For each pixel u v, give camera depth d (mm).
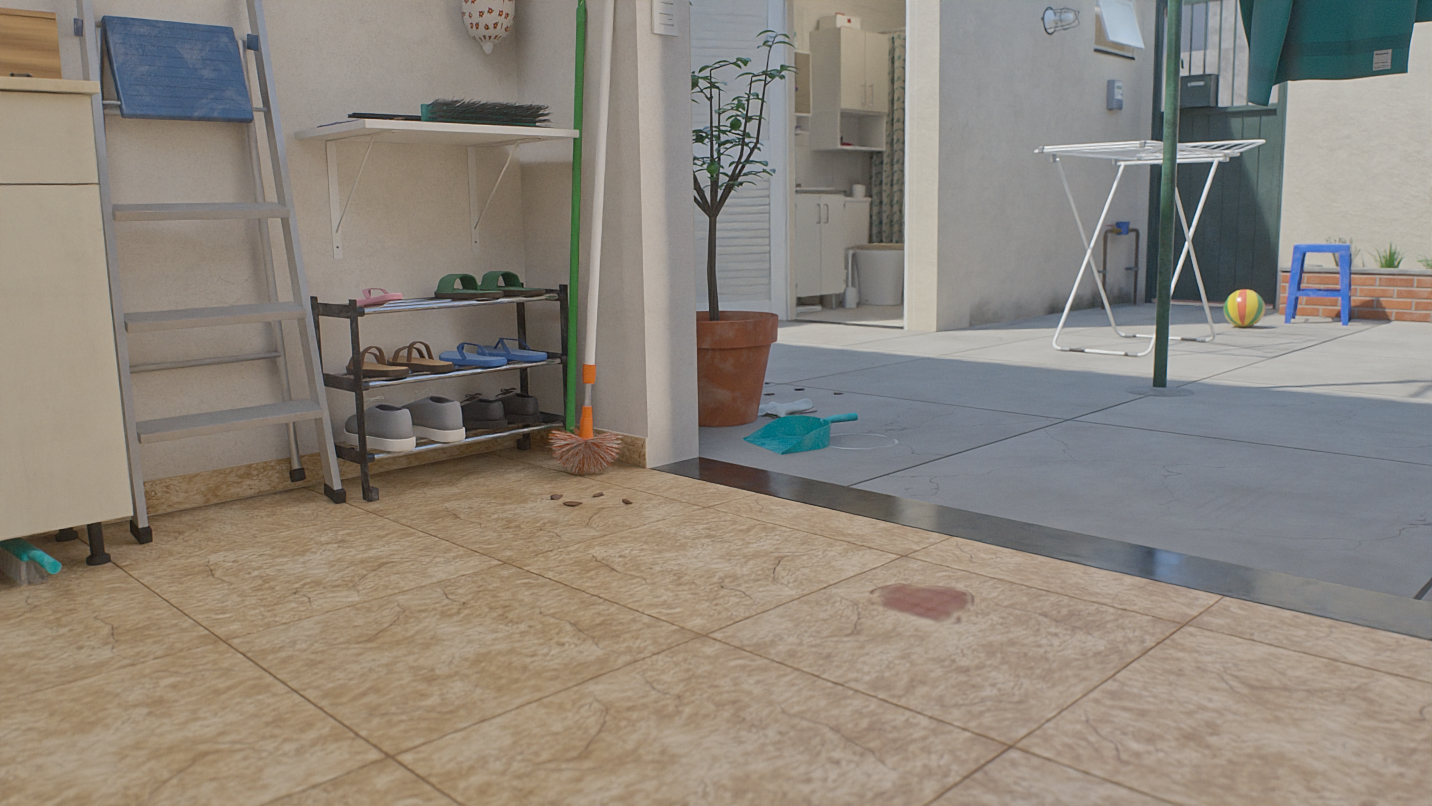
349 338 2702
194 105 2285
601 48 2703
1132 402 3619
